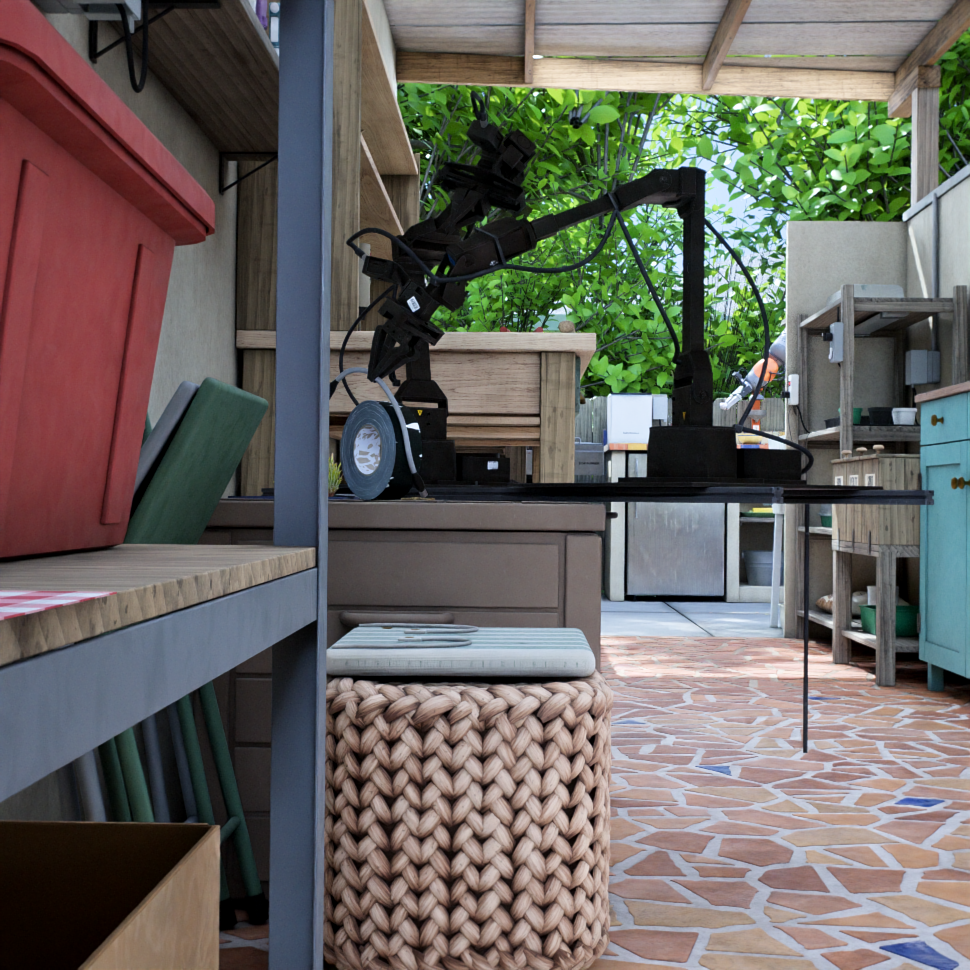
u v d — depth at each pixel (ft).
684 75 22.181
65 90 1.974
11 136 1.948
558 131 38.050
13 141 1.958
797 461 7.283
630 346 36.472
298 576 2.791
